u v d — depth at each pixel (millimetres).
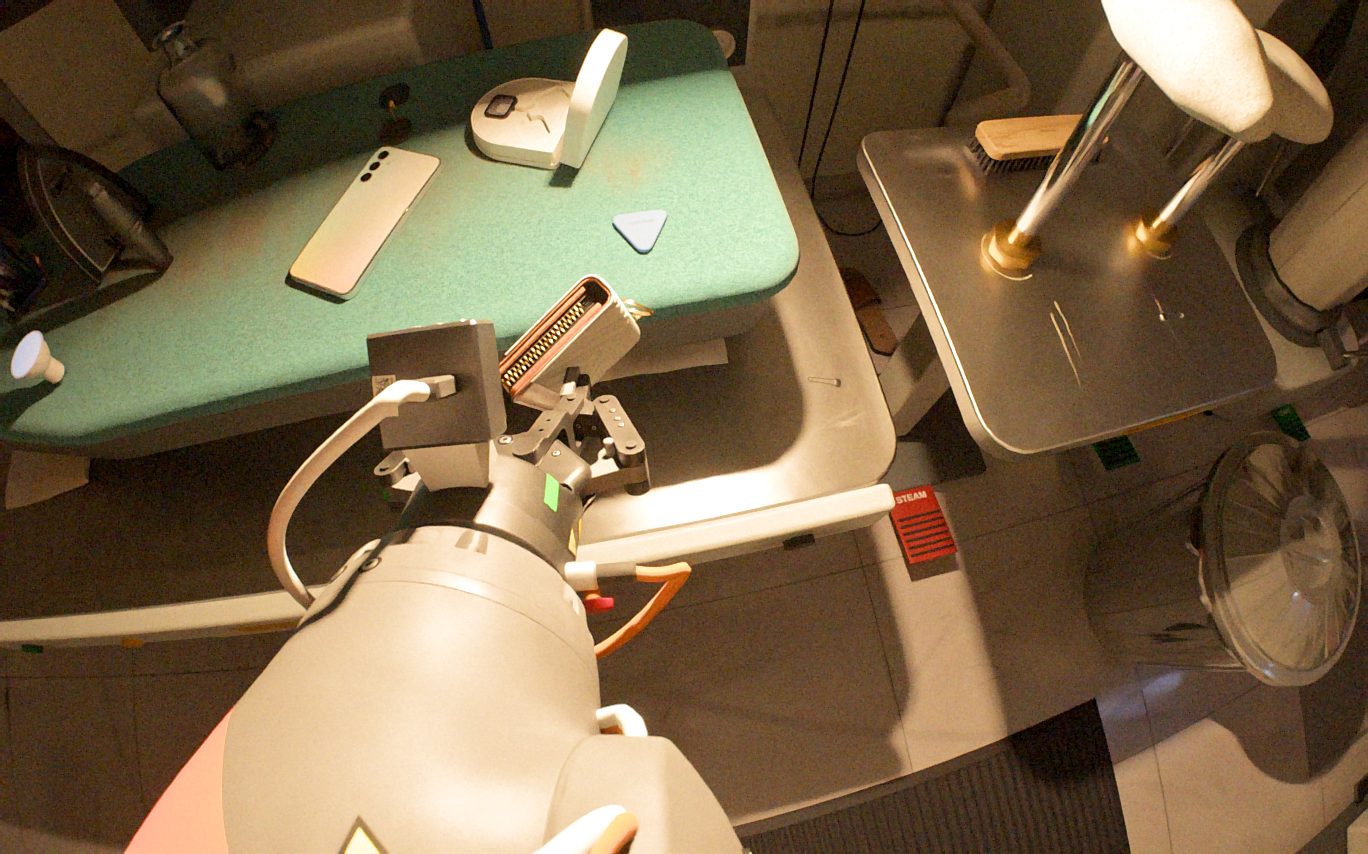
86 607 595
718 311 542
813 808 1128
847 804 1125
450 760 114
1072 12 866
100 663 1231
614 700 1226
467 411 211
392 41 644
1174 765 1098
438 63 613
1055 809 1088
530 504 235
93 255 492
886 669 1232
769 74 1251
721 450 658
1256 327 586
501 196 535
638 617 240
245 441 674
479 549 195
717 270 499
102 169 476
